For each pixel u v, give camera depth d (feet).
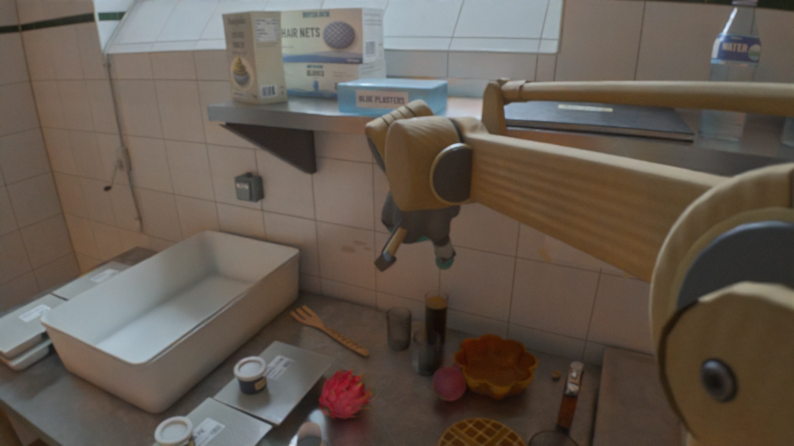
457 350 3.970
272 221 4.799
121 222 5.974
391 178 1.444
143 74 4.817
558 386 3.551
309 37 3.308
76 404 3.296
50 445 3.084
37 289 6.354
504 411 3.323
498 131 1.379
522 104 2.689
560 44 3.082
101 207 6.058
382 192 4.111
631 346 3.665
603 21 2.924
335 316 4.444
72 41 5.134
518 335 4.071
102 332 4.007
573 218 0.891
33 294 6.306
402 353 3.935
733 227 0.398
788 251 0.345
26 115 5.832
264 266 4.880
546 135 2.277
